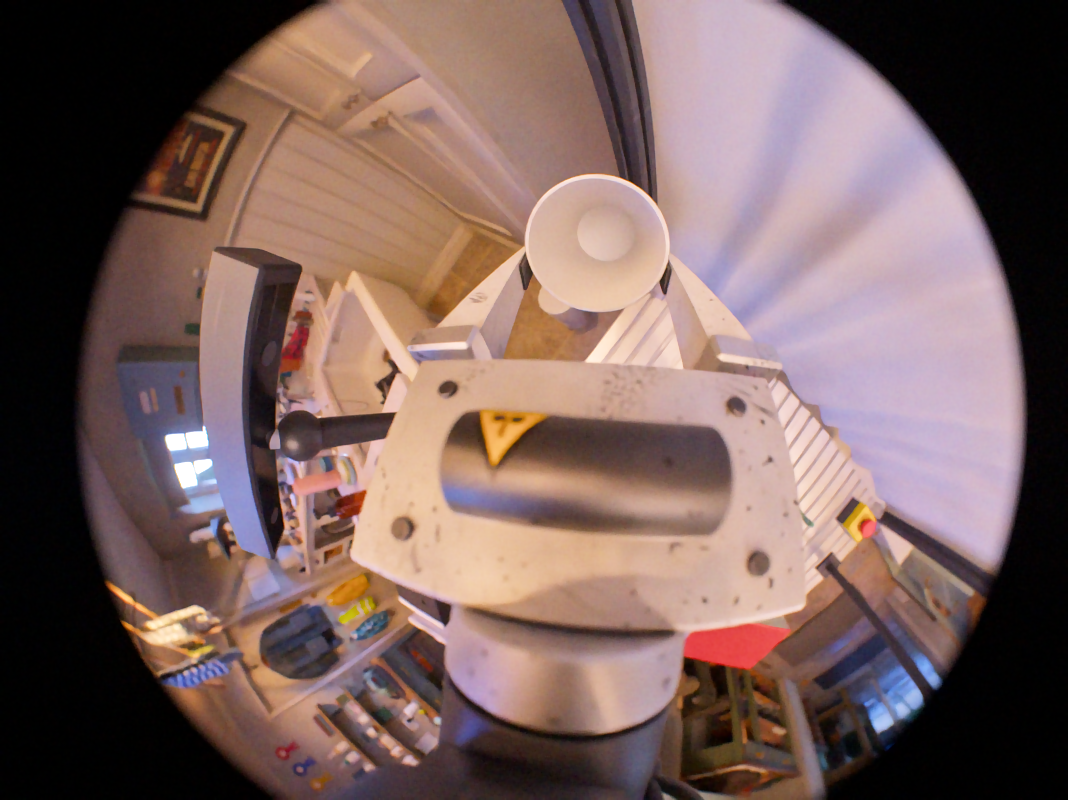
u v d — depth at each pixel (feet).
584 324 4.123
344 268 3.266
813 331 0.680
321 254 2.716
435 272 4.966
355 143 1.649
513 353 4.716
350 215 2.638
